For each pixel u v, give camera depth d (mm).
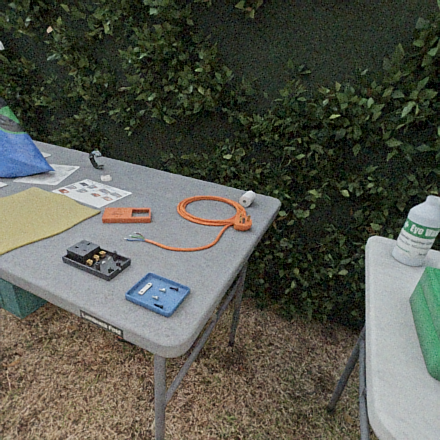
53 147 1418
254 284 1546
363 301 1301
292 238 1349
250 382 1224
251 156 1349
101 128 1649
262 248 1493
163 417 717
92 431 1018
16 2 1480
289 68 1145
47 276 595
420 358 496
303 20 1065
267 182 1361
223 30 1189
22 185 987
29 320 1406
